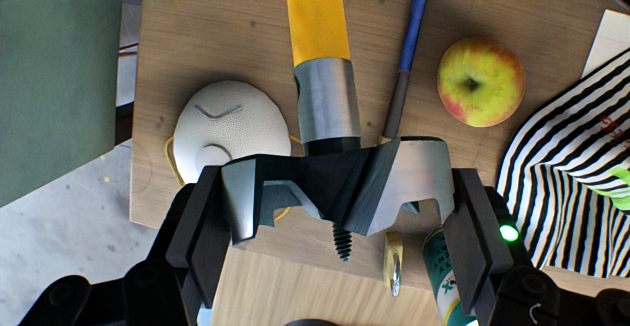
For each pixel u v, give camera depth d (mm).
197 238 91
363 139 377
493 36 335
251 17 351
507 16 328
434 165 88
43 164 330
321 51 105
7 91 272
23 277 1664
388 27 342
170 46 367
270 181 98
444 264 337
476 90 297
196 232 93
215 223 105
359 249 415
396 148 83
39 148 320
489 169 374
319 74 105
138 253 1540
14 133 288
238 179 90
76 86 354
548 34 328
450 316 284
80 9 332
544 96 346
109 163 1424
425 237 403
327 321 601
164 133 396
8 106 276
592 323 71
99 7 358
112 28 389
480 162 373
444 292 310
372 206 82
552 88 343
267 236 421
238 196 90
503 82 283
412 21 328
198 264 91
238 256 580
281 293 594
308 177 106
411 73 353
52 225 1548
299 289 588
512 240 92
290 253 425
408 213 397
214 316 623
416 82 355
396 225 402
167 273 82
